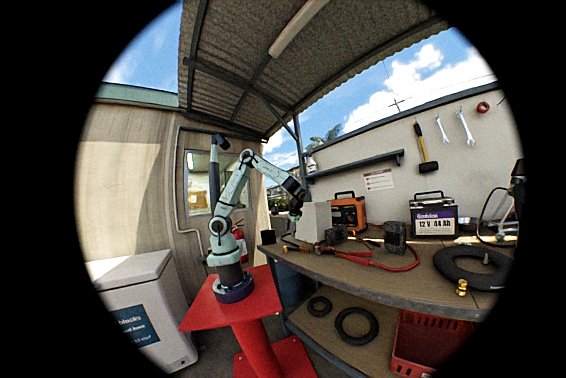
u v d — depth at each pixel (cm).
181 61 51.6
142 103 65.7
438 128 46.5
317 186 115.7
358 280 30.2
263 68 73.2
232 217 134.7
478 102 27.6
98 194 42.4
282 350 54.9
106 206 46.9
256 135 162.8
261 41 54.6
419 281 21.7
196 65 54.3
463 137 37.5
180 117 98.9
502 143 22.8
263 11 35.9
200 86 77.5
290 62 72.9
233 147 145.7
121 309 21.8
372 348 38.2
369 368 28.4
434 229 38.3
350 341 45.0
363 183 84.4
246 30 45.5
